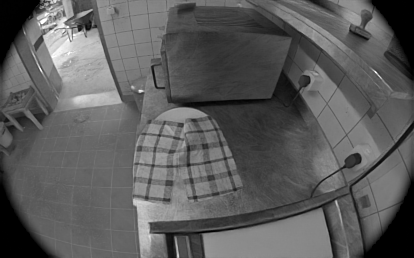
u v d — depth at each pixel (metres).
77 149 1.569
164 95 0.785
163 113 0.693
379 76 0.135
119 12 1.156
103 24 1.209
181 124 0.653
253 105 0.763
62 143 1.598
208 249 0.281
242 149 0.625
